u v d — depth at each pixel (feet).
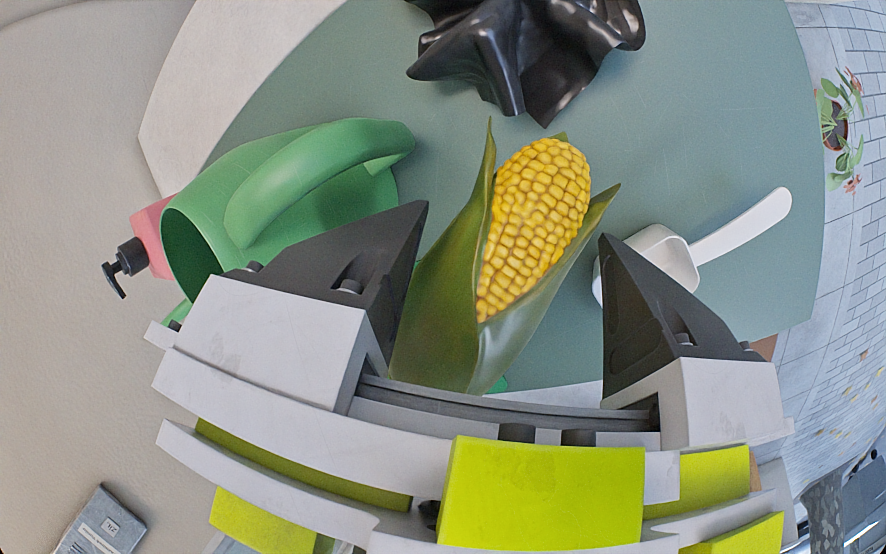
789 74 0.284
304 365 0.165
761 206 0.386
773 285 0.530
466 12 0.507
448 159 0.710
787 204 0.353
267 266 0.224
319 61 0.667
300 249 0.250
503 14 0.377
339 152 0.344
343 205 0.593
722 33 0.332
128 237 1.095
